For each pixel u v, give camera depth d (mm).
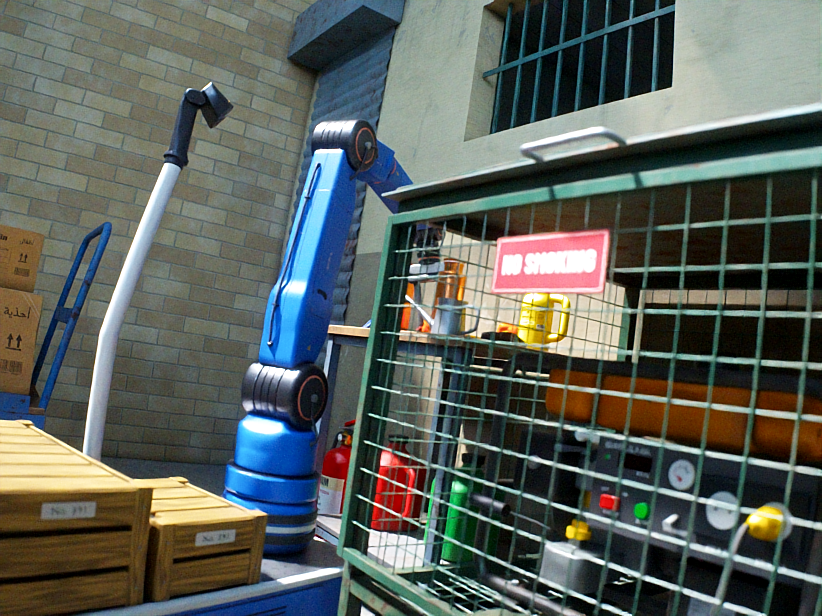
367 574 1142
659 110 1694
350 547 1122
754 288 1348
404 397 2396
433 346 1510
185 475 2941
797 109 588
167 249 3166
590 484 1074
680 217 1030
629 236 1216
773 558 739
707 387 924
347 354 2780
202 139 3261
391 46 2980
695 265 1372
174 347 3194
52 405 2821
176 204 3188
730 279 1389
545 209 1122
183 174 3205
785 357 1310
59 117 2810
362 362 2672
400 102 2814
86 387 2922
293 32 3499
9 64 2647
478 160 2296
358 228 2900
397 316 1172
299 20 3465
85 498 803
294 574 1150
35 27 2707
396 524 1790
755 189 830
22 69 2686
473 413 2083
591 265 793
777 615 810
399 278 1136
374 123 2936
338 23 3026
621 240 1259
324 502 2035
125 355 3041
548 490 1087
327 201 1363
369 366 1146
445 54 2597
